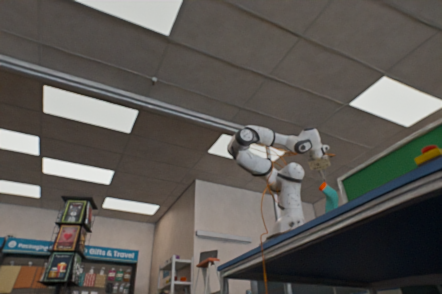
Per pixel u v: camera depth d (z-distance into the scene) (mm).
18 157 4936
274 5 2772
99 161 5066
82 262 6479
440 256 1540
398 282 2065
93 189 5957
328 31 3007
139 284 6756
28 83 3561
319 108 3983
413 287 2184
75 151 4802
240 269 1624
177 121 4185
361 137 4547
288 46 3154
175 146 4709
